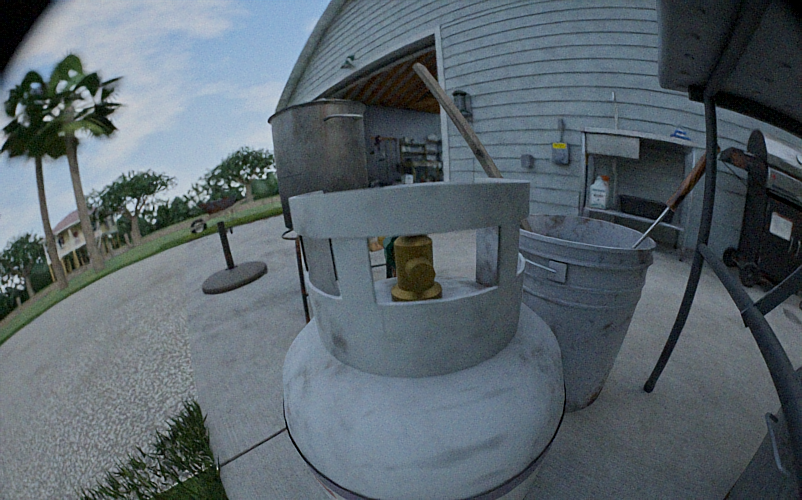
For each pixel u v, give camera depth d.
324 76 3.975
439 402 0.170
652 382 0.497
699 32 0.085
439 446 0.159
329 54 3.634
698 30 0.083
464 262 1.429
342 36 3.245
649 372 0.573
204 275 1.674
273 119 0.652
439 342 0.171
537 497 0.361
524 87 2.085
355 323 0.172
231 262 1.425
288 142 0.664
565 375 0.472
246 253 2.126
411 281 0.216
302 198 0.149
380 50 2.946
